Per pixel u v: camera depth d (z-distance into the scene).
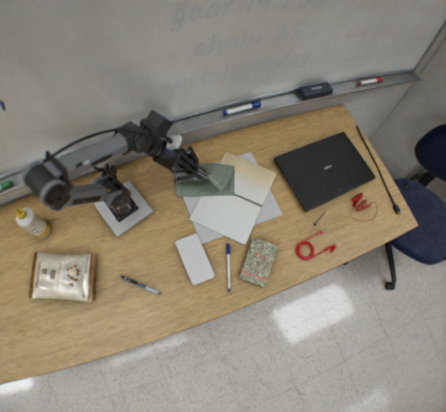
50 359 0.817
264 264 0.951
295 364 1.525
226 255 0.977
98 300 0.899
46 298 0.887
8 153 0.797
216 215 1.020
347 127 1.206
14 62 0.560
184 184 1.057
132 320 0.884
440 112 1.237
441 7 0.813
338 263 0.987
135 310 0.896
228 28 0.719
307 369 1.516
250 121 1.182
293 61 0.919
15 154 0.815
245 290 0.939
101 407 1.379
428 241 1.336
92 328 0.865
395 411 1.419
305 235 1.017
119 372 1.460
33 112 0.714
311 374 1.506
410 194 1.428
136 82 0.778
